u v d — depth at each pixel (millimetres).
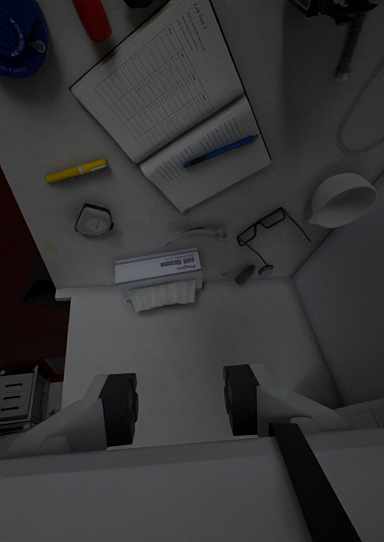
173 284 759
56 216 584
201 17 341
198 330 816
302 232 767
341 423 69
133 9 333
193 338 799
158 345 771
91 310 796
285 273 952
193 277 745
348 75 435
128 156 494
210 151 492
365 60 421
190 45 363
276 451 52
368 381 677
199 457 52
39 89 387
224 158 511
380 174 624
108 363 722
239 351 800
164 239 701
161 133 450
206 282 918
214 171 532
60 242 652
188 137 466
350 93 460
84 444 81
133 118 429
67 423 76
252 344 819
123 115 423
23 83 379
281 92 441
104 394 89
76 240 655
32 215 572
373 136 538
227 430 679
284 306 915
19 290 2374
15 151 455
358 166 597
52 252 677
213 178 546
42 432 72
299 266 926
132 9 333
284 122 485
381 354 640
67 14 328
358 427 488
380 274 635
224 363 773
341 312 755
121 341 760
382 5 367
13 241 1876
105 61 366
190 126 450
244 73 410
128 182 540
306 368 804
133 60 367
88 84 382
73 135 448
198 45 364
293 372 791
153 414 672
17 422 3556
